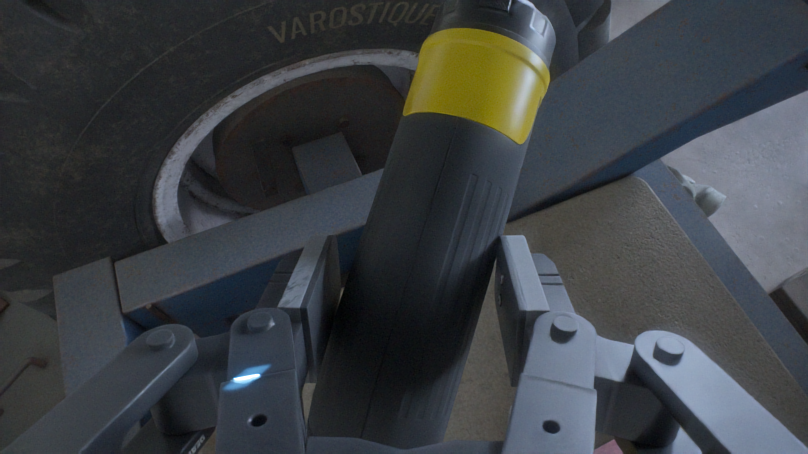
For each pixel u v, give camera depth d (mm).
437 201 128
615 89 553
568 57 773
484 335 494
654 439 96
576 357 92
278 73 602
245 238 600
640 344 95
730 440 75
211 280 575
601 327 499
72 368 522
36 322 937
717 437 75
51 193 569
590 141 562
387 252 129
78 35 443
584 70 577
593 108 565
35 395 874
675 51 520
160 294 564
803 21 455
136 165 611
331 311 136
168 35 470
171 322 609
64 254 665
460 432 450
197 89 550
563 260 534
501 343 490
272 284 125
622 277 526
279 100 735
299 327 109
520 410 75
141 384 88
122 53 467
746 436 75
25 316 942
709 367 89
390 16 569
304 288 116
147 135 575
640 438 97
